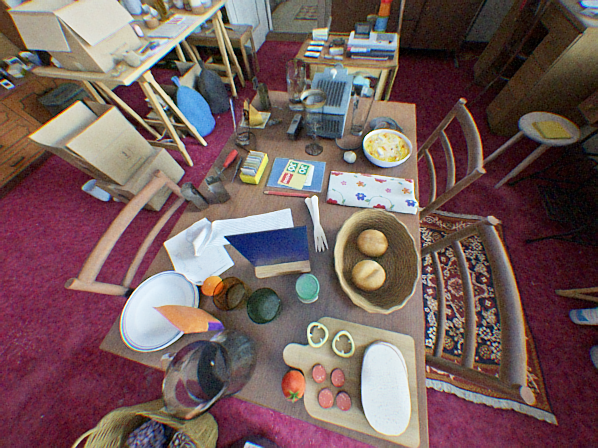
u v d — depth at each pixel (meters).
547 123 1.228
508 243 1.339
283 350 0.467
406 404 0.378
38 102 1.794
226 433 0.950
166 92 1.908
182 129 1.816
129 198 1.465
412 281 0.465
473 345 0.449
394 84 2.324
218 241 0.601
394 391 0.388
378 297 0.497
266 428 0.952
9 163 1.704
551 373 1.005
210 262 0.580
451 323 1.122
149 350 0.455
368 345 0.450
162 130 1.986
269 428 0.951
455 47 2.312
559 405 0.948
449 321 1.127
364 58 1.208
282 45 2.954
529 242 1.317
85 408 1.019
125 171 1.348
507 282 0.414
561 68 1.353
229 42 2.003
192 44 2.260
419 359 0.448
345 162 0.748
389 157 0.695
